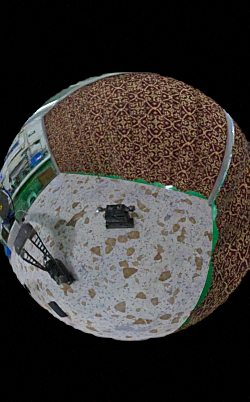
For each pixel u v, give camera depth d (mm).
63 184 631
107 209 341
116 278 274
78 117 341
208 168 345
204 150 301
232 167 229
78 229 399
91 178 619
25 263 258
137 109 278
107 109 295
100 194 516
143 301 215
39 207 519
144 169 495
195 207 411
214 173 334
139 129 352
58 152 595
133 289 247
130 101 252
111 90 200
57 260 279
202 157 329
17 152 1451
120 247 342
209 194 412
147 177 512
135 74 91
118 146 430
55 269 216
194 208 409
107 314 182
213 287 167
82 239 369
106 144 462
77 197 523
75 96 215
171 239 340
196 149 307
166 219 393
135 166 500
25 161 2349
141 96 214
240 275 63
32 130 1703
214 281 184
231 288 64
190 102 158
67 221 429
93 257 323
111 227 384
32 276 222
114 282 265
